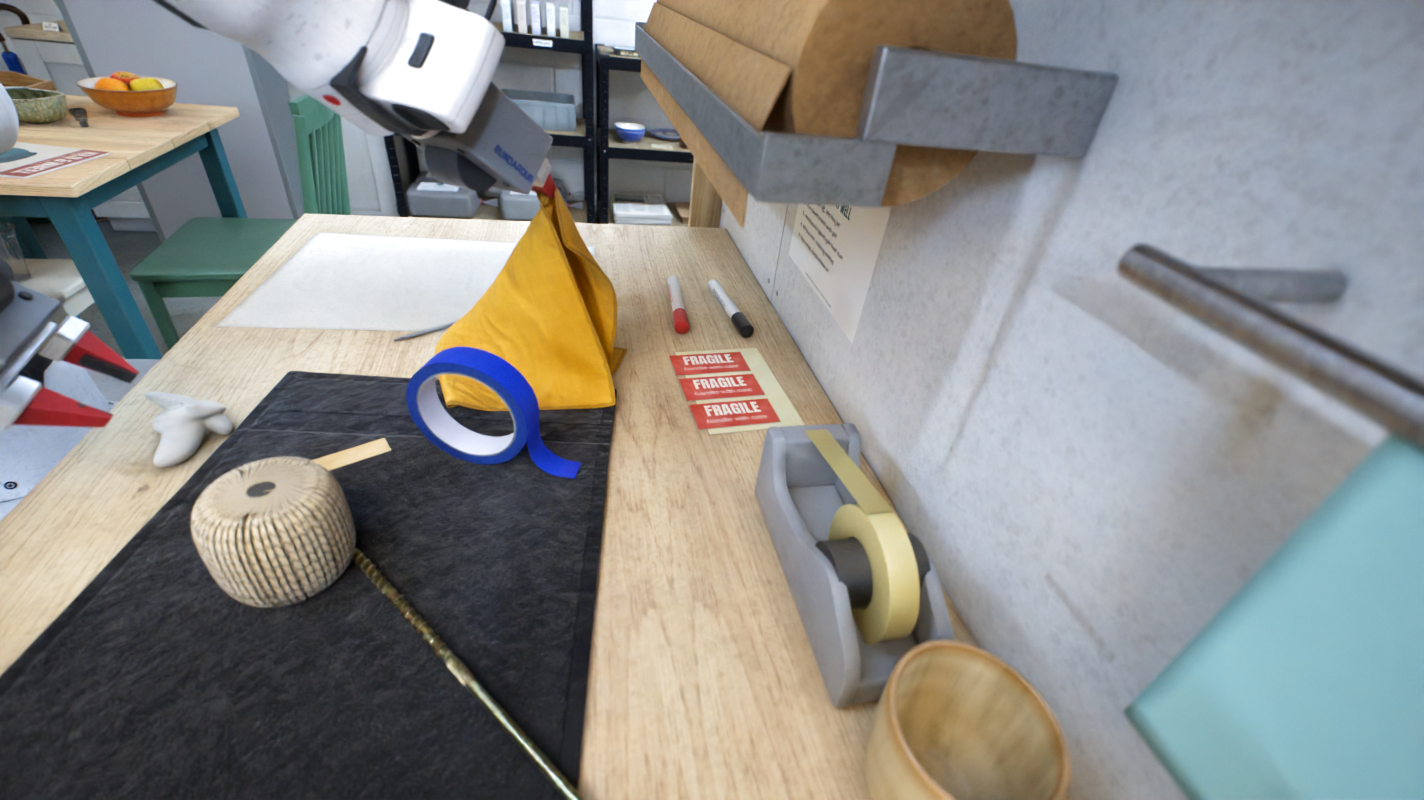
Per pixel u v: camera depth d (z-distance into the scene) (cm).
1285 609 17.2
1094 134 31.2
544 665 36.2
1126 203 29.5
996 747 32.0
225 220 183.4
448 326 66.8
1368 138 20.6
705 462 53.6
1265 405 23.9
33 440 58.4
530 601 39.6
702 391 62.4
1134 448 29.6
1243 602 18.3
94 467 45.2
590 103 271.3
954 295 43.0
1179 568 27.5
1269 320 17.0
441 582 40.0
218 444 48.6
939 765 33.8
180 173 212.9
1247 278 20.0
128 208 259.2
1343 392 15.3
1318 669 16.5
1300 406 22.7
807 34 28.7
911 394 49.0
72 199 128.3
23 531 40.1
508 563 41.9
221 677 33.5
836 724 35.7
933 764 33.8
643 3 288.6
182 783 29.2
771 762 33.5
